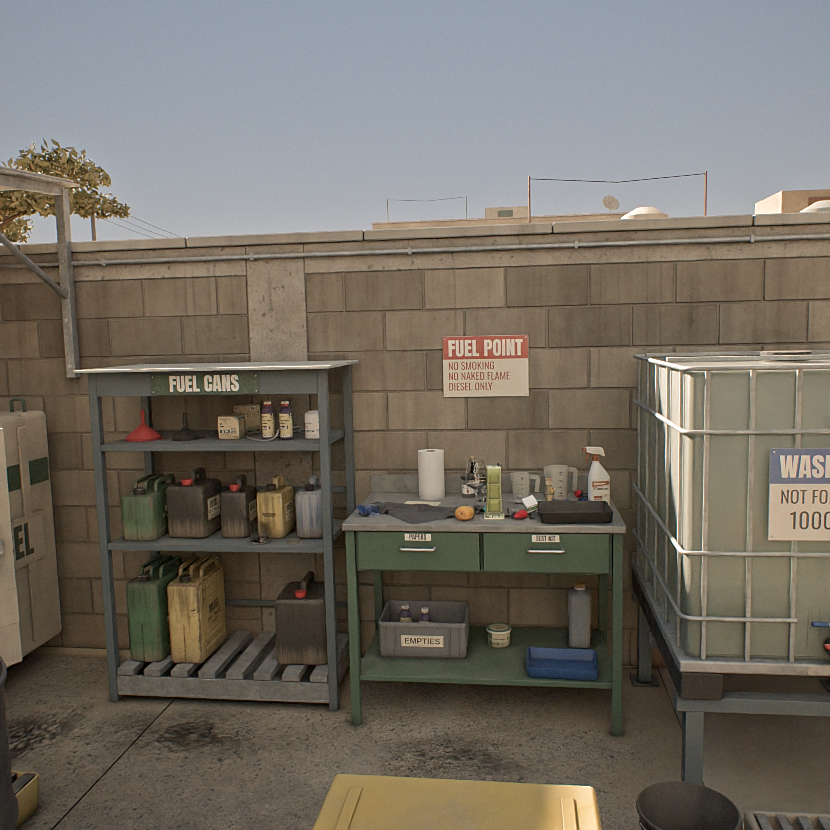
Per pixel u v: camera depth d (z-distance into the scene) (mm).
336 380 3993
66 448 4226
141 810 2843
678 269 3720
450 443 3954
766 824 2569
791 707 2614
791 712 2616
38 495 3995
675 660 2678
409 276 3887
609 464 3863
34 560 3936
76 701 3713
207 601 3779
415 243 3866
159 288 4059
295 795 2916
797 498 2505
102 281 4102
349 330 3957
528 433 3898
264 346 4021
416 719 3470
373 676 3409
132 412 4154
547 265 3803
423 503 3675
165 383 3496
